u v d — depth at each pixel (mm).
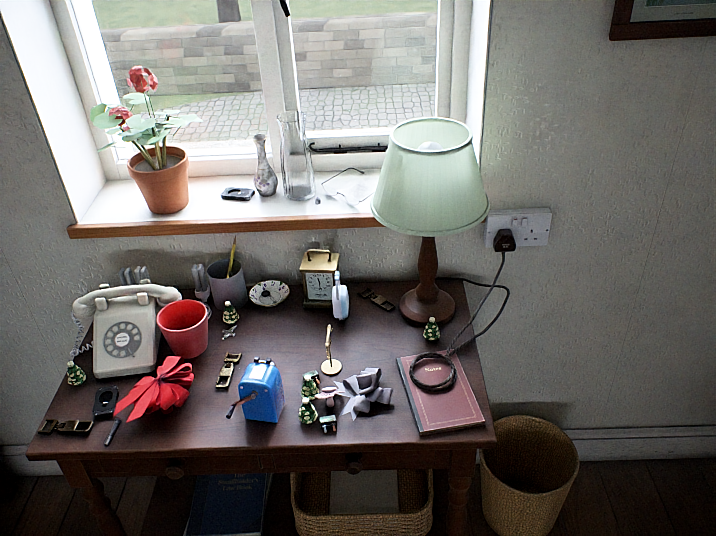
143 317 1384
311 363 1364
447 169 1178
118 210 1551
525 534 1765
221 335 1450
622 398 1870
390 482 1744
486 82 1307
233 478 1741
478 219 1243
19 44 1282
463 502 1355
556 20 1227
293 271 1594
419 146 1251
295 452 1200
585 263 1576
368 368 1321
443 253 1559
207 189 1614
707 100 1323
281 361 1373
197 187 1625
